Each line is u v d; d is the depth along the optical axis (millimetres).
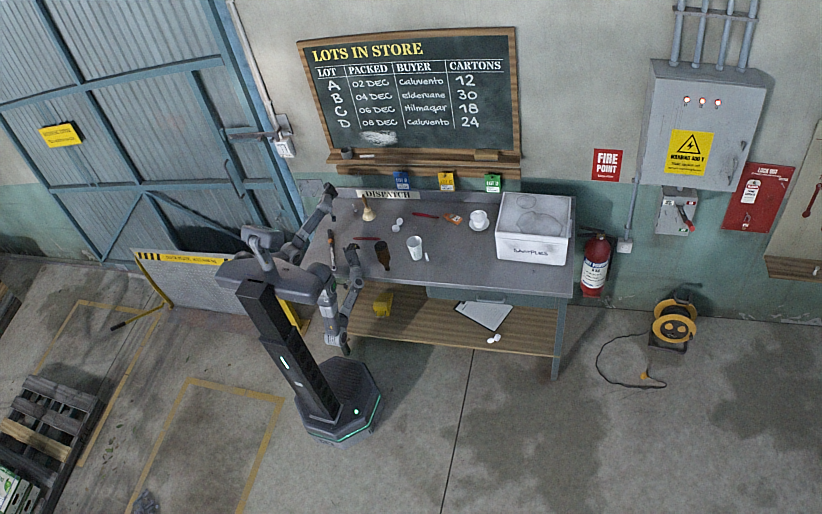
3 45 2668
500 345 2942
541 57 2132
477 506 2654
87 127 3110
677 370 2913
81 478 3131
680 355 2972
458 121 2491
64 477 3101
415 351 3368
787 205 2248
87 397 3439
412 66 2312
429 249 2700
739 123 1887
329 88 2517
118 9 2342
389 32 2208
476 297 2567
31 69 2777
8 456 3196
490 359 3228
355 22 2219
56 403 3510
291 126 2799
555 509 2559
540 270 2480
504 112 2382
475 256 2612
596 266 2807
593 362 3072
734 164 2001
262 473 2987
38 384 3610
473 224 2740
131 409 3449
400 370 3296
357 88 2480
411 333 3108
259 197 3255
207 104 2697
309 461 2993
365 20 2200
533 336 2938
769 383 2710
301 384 2559
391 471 2871
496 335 2942
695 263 2793
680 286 2970
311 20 2256
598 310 3303
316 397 2636
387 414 3112
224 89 2639
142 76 2607
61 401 3456
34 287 4638
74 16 2413
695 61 1867
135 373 3660
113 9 2330
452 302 3201
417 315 3185
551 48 2085
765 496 2313
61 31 2495
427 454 2901
